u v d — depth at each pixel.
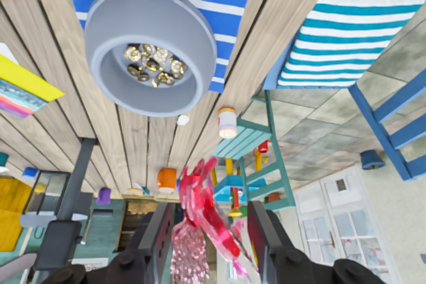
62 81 0.447
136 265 0.069
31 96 0.487
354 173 2.901
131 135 0.661
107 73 0.352
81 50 0.379
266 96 1.411
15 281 3.528
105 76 0.345
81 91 0.476
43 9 0.322
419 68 1.368
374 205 2.566
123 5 0.269
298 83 0.804
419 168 0.635
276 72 0.797
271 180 3.560
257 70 0.428
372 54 0.690
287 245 0.084
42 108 0.530
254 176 1.375
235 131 0.514
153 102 0.428
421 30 1.127
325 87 0.876
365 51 0.679
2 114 0.550
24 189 3.105
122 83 0.395
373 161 2.407
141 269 0.067
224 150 1.418
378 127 0.757
